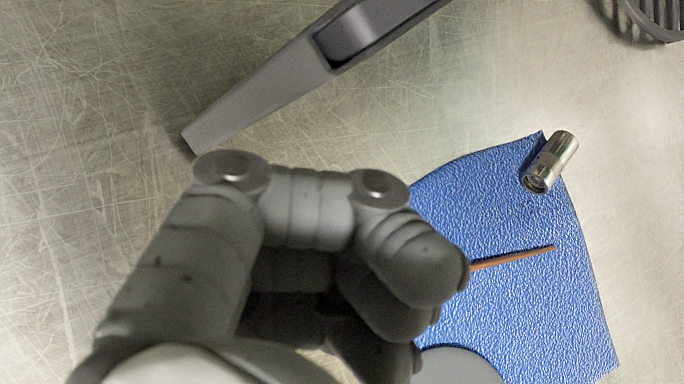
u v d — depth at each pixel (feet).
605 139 1.496
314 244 0.351
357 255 0.359
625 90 1.560
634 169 1.546
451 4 1.275
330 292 0.407
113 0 0.918
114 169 0.895
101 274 0.872
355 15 0.484
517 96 1.350
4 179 0.820
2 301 0.804
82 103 0.881
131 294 0.252
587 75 1.485
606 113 1.509
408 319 0.353
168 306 0.246
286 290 0.397
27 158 0.837
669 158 1.633
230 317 0.285
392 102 1.170
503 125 1.318
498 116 1.313
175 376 0.193
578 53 1.476
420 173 1.187
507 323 1.263
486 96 1.300
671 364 1.549
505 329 1.258
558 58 1.435
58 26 0.874
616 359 1.430
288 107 1.054
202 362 0.197
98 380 0.214
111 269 0.879
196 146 0.891
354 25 0.487
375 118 1.146
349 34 0.494
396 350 0.384
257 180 0.336
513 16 1.370
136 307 0.246
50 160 0.852
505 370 1.247
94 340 0.238
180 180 0.944
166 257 0.272
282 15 1.066
